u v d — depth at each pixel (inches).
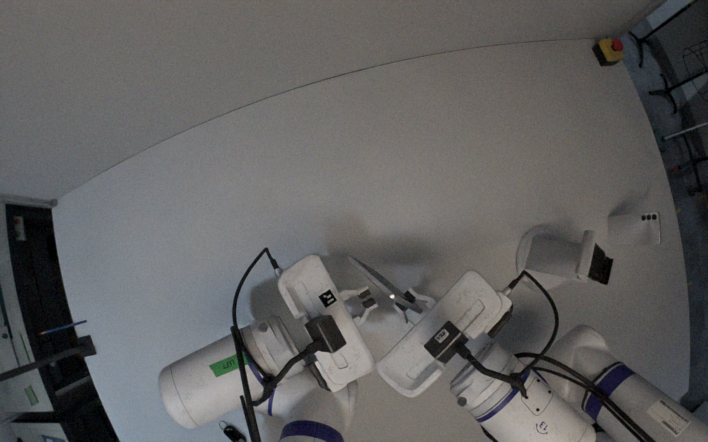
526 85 25.04
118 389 24.07
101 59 12.44
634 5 18.31
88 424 41.70
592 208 24.65
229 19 14.38
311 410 15.22
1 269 29.57
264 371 13.25
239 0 13.22
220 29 14.89
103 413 49.29
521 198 24.68
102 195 24.74
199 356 13.19
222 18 14.08
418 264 24.50
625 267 24.45
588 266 15.04
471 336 14.02
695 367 58.12
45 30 8.39
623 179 24.75
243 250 24.55
